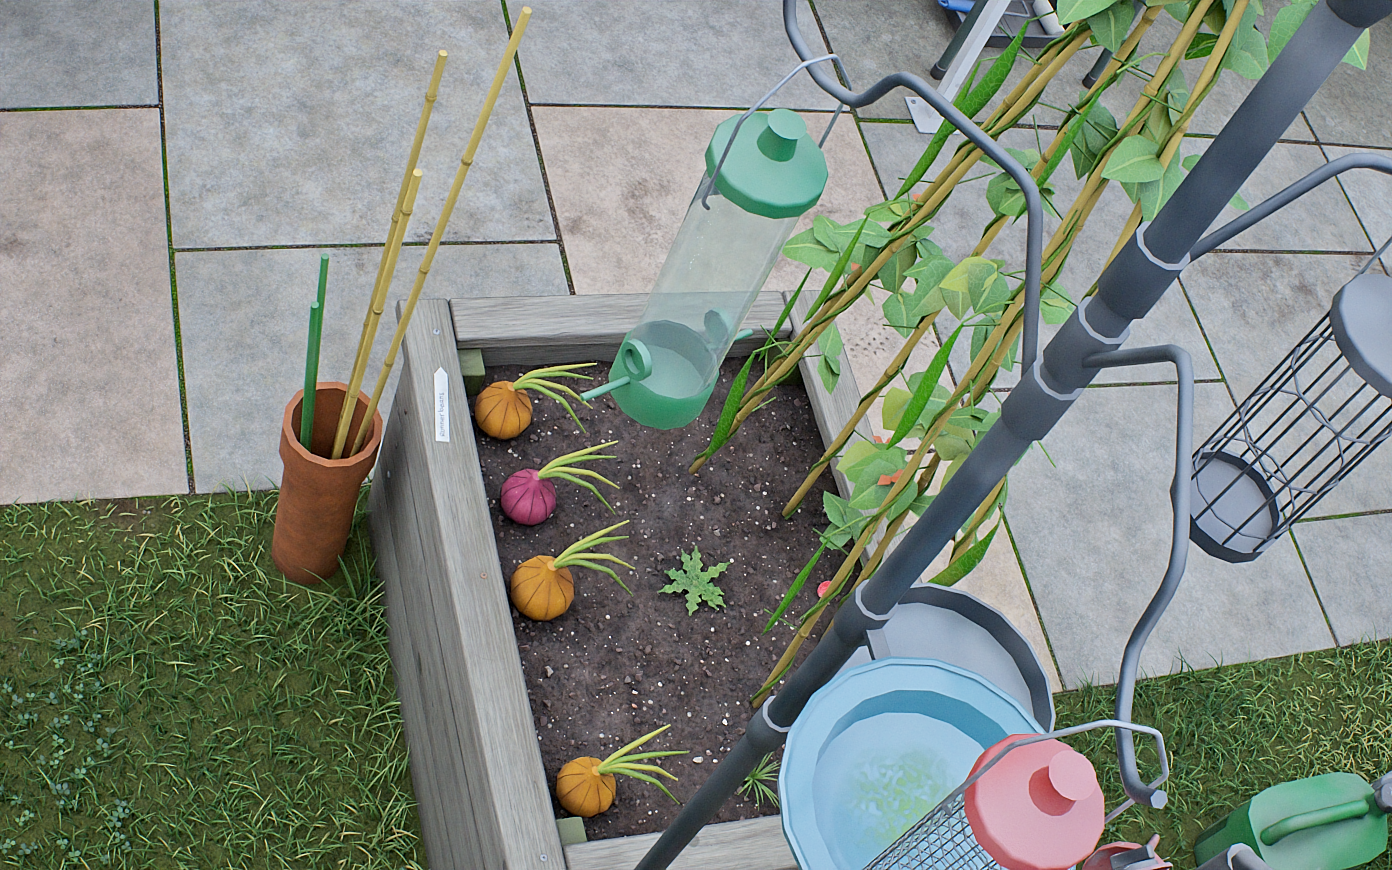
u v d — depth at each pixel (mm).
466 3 2936
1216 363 3032
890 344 2802
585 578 1923
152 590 2170
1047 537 2685
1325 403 3069
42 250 2392
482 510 1844
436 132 2750
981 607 1302
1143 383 2943
